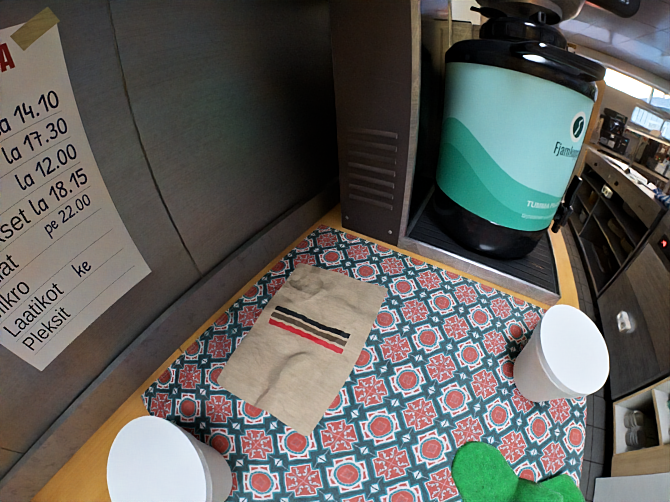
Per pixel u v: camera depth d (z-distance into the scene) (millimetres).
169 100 180
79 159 120
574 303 266
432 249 374
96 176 142
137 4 92
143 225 210
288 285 365
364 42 230
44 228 104
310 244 440
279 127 335
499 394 199
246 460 168
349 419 210
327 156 470
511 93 186
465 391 214
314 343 283
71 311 139
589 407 556
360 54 245
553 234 414
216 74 211
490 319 284
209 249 306
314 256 415
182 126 208
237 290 360
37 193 91
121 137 153
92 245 155
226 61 211
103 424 159
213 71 205
